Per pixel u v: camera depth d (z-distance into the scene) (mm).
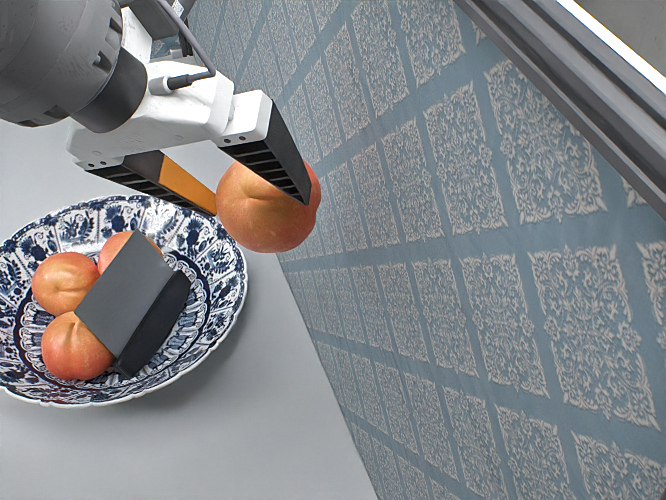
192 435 912
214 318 984
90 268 996
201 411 935
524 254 380
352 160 627
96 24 419
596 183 306
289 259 1023
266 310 1046
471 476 535
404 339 609
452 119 422
